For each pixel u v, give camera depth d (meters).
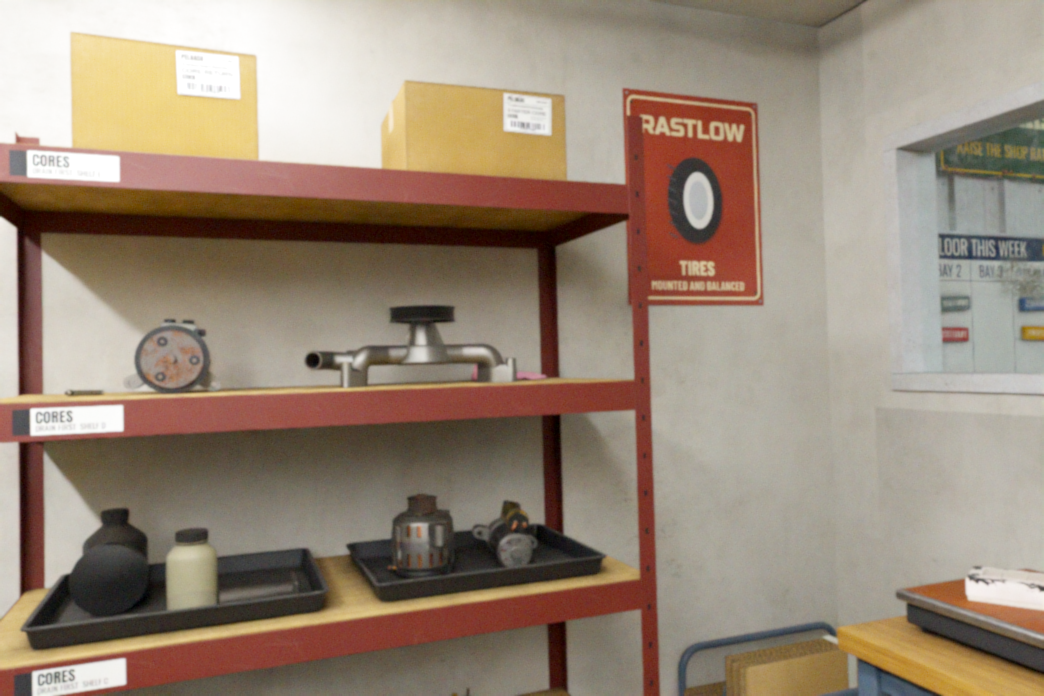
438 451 1.965
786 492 2.342
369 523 1.898
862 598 2.304
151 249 1.746
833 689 1.886
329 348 1.877
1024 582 1.330
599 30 2.165
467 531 1.904
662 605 2.179
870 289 2.257
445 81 2.002
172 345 1.415
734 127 2.311
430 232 1.969
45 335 1.668
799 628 2.263
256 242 1.825
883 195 2.208
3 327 1.641
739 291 2.300
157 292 1.747
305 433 1.851
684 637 2.201
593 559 1.614
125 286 1.725
